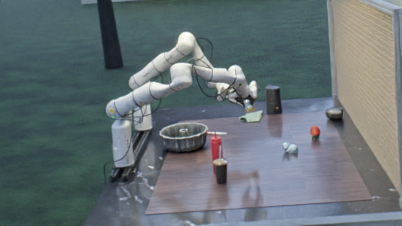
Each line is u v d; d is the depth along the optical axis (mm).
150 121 3527
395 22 2235
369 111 2979
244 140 3283
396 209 2320
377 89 2753
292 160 2924
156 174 2870
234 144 3227
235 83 2872
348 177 2663
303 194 2515
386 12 2345
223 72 2837
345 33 3545
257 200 2487
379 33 2629
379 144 2794
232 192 2587
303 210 2368
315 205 2406
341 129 3365
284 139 3252
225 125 3591
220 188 2640
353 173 2706
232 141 3280
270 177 2727
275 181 2676
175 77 2692
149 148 3267
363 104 3127
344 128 3379
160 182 2759
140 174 2885
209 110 3966
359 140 3157
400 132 2271
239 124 3591
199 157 3060
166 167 2949
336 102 3944
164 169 2923
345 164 2822
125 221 2381
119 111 2860
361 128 3234
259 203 2456
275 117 3686
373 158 2881
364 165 2799
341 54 3755
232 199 2514
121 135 2896
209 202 2500
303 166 2834
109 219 2409
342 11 3599
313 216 2309
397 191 2485
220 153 2690
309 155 2977
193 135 3336
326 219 2301
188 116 3855
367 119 3046
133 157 3057
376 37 2697
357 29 3149
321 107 3848
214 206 2458
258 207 2424
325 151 3019
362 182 2597
